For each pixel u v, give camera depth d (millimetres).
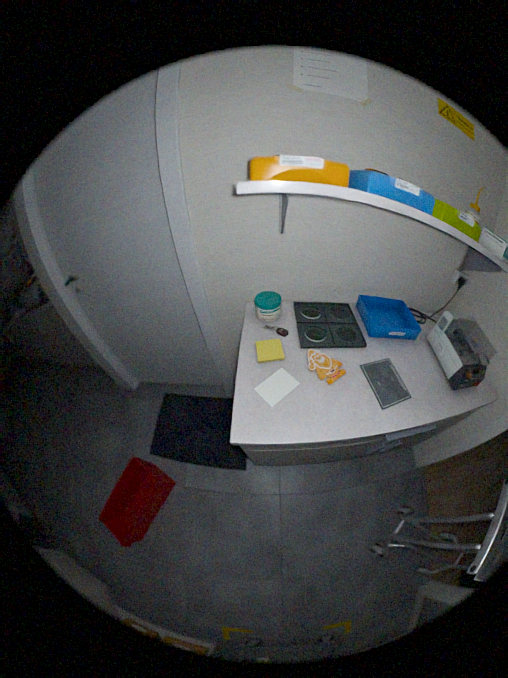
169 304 804
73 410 1125
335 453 683
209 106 168
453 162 194
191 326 924
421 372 520
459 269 537
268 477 1003
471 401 434
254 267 631
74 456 861
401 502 820
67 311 638
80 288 631
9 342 925
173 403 1281
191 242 519
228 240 545
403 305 678
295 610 376
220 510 855
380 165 314
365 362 547
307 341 591
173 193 376
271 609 387
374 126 205
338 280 671
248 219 492
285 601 437
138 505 779
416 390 480
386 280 654
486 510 500
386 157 286
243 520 824
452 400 447
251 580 552
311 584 525
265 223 506
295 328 632
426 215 234
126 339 972
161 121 163
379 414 442
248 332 619
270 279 672
